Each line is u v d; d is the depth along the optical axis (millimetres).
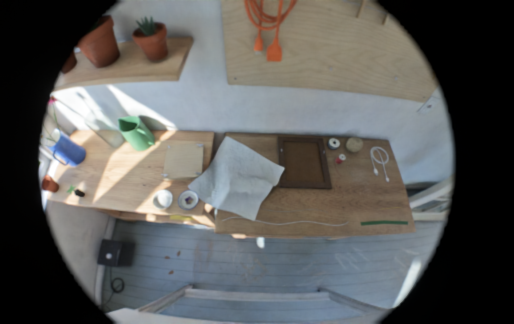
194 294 1099
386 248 1421
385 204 797
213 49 568
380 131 907
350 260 1386
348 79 626
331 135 966
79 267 1043
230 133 968
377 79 611
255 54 565
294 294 1100
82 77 446
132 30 498
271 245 1444
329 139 960
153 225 1496
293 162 879
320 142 928
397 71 568
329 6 419
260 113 836
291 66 598
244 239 1463
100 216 1321
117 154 899
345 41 502
